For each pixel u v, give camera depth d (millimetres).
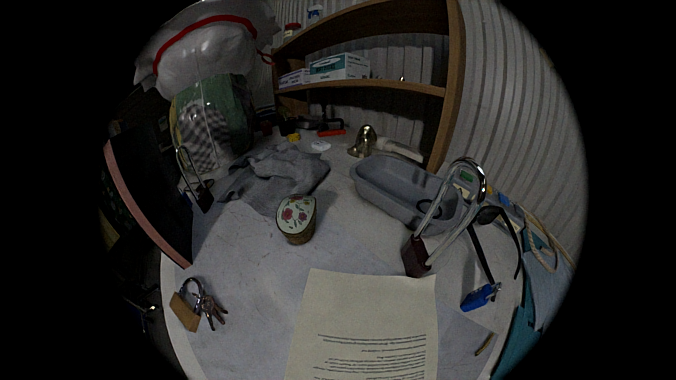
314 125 593
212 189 263
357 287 134
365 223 207
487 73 169
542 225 130
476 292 89
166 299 56
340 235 189
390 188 266
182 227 137
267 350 70
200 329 57
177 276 95
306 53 521
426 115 398
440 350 62
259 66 1081
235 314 92
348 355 75
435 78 307
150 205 68
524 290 63
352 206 234
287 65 543
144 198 57
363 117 591
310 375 55
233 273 131
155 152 90
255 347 68
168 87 107
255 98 1547
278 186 260
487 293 73
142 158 56
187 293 85
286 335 88
